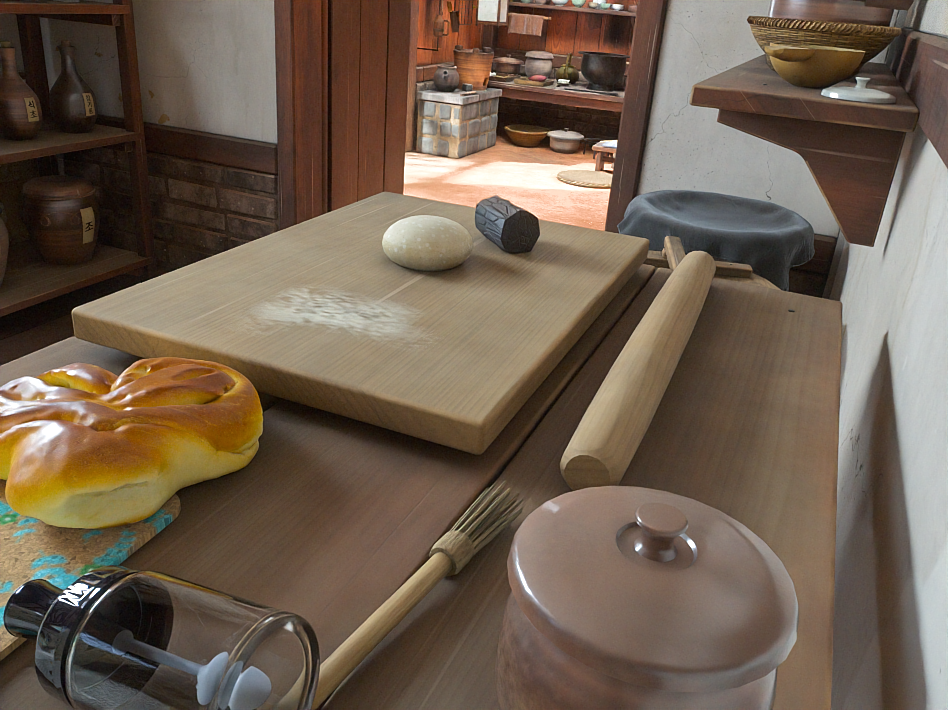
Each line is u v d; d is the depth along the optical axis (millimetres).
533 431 540
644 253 842
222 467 448
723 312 772
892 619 489
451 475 481
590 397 588
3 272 2303
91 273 2483
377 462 488
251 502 443
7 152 2119
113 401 438
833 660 657
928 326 605
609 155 5653
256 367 523
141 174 2547
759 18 1144
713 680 237
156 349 554
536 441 525
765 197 1934
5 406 432
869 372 874
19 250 2624
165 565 391
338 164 2638
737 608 255
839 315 789
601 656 241
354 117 2656
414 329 586
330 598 379
